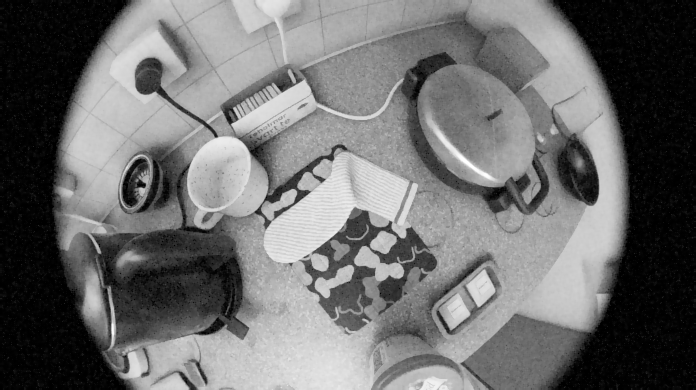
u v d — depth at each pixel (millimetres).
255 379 260
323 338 279
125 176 273
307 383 260
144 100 204
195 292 205
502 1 298
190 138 361
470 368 792
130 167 277
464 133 245
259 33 268
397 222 312
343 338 279
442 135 251
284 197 327
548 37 257
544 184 241
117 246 130
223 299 258
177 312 171
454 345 268
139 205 256
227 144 279
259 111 283
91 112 161
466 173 253
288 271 303
